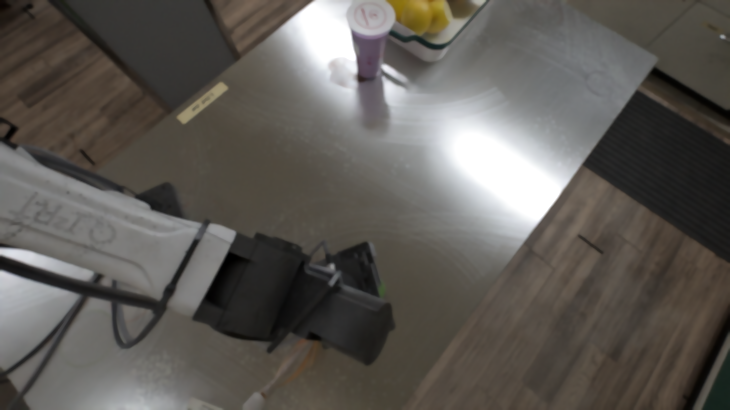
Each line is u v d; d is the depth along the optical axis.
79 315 0.530
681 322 1.355
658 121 1.663
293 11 1.865
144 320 0.529
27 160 0.187
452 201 0.604
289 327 0.262
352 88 0.681
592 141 0.650
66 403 0.490
